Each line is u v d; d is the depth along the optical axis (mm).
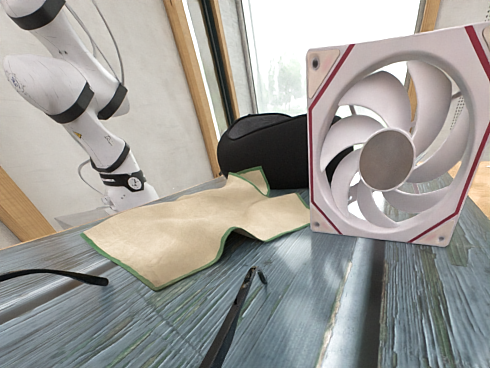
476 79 158
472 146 178
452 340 135
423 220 218
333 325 147
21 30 1250
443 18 2256
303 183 406
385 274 191
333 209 240
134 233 245
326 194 238
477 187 406
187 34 1999
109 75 720
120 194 805
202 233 219
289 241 244
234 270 201
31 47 1285
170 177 2090
